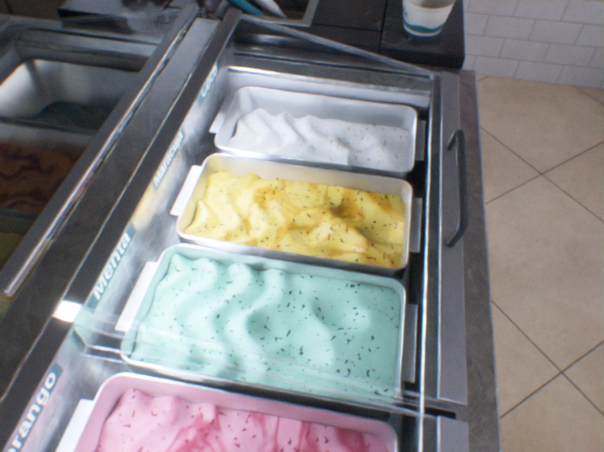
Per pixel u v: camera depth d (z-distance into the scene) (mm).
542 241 1767
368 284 654
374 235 750
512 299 1611
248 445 549
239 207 767
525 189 1930
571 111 2249
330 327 630
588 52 2246
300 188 788
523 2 2130
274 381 573
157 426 552
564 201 1894
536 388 1424
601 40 2196
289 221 745
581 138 2131
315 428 554
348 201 780
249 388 556
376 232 753
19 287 671
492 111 2239
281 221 746
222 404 566
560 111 2248
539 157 2049
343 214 770
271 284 662
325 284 655
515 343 1512
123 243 586
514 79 2401
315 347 615
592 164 2029
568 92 2342
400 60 909
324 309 649
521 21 2192
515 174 1982
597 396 1414
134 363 559
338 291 653
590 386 1432
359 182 773
